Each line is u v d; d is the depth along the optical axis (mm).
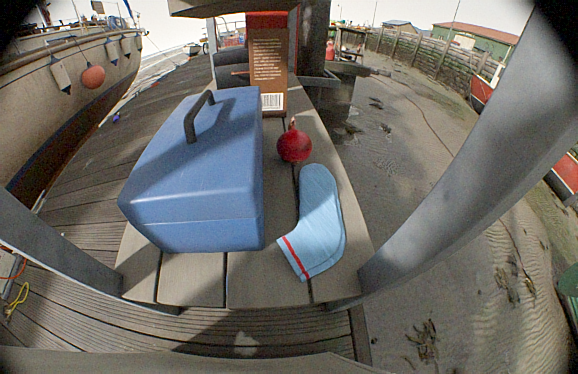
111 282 222
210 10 381
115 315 402
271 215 349
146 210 188
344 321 464
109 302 422
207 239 256
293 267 280
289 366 294
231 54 554
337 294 270
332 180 396
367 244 320
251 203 201
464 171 88
